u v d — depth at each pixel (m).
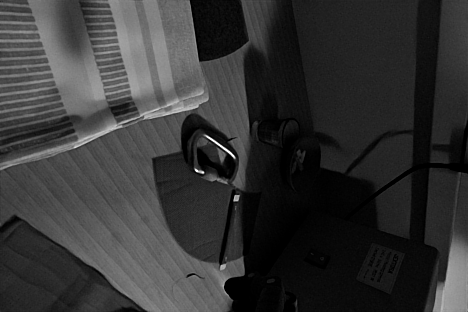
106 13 0.247
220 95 0.379
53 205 0.249
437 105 0.408
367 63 0.460
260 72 0.434
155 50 0.287
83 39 0.237
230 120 0.400
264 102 0.452
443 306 0.658
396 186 0.555
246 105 0.421
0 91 0.200
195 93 0.320
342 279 0.449
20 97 0.209
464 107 0.389
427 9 0.376
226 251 0.422
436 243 0.540
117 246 0.299
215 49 0.359
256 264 0.501
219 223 0.411
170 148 0.332
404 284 0.419
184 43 0.304
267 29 0.432
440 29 0.358
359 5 0.421
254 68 0.422
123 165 0.292
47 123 0.222
